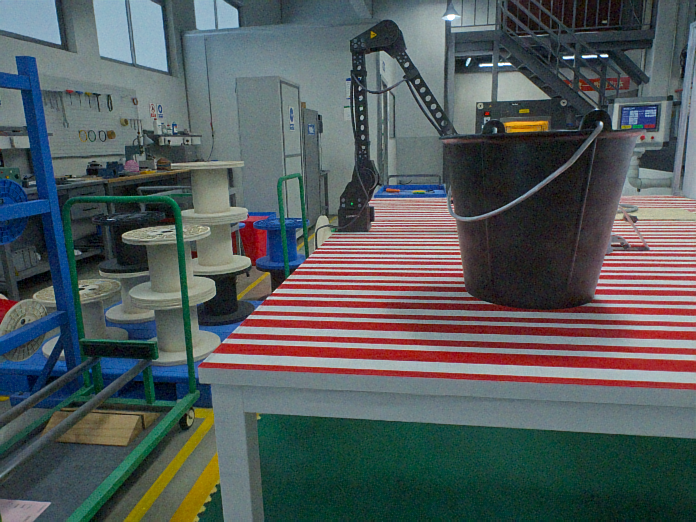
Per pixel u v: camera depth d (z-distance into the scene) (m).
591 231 0.745
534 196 0.722
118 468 1.609
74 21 5.468
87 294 2.502
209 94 7.858
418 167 13.274
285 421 2.139
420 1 12.366
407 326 0.728
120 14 6.541
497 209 0.737
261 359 0.631
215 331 2.786
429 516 1.578
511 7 9.743
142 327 2.880
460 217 0.818
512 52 9.120
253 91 5.132
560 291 0.770
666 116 4.432
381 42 1.355
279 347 0.667
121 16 6.562
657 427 0.553
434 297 0.857
